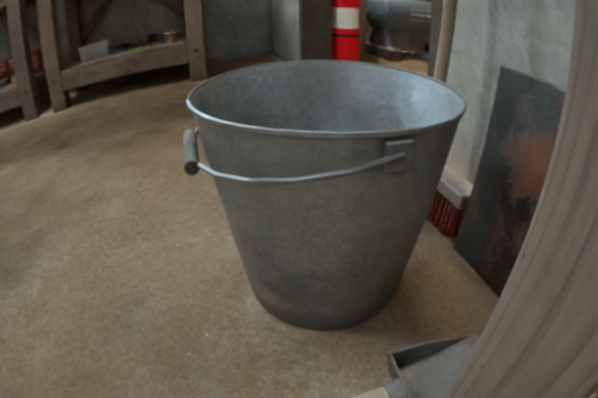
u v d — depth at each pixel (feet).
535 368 0.278
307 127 1.747
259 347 1.351
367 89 1.612
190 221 2.090
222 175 0.976
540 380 0.269
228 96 1.463
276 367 1.271
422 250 1.812
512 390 0.312
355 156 0.867
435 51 2.323
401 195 0.995
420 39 7.743
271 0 6.378
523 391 0.294
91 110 4.496
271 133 0.844
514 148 1.316
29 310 1.431
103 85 6.034
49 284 1.604
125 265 1.758
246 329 1.429
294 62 1.612
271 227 1.085
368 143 0.844
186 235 1.975
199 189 2.404
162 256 1.823
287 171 0.920
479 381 0.375
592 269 0.211
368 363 1.268
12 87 4.314
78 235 1.982
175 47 4.912
